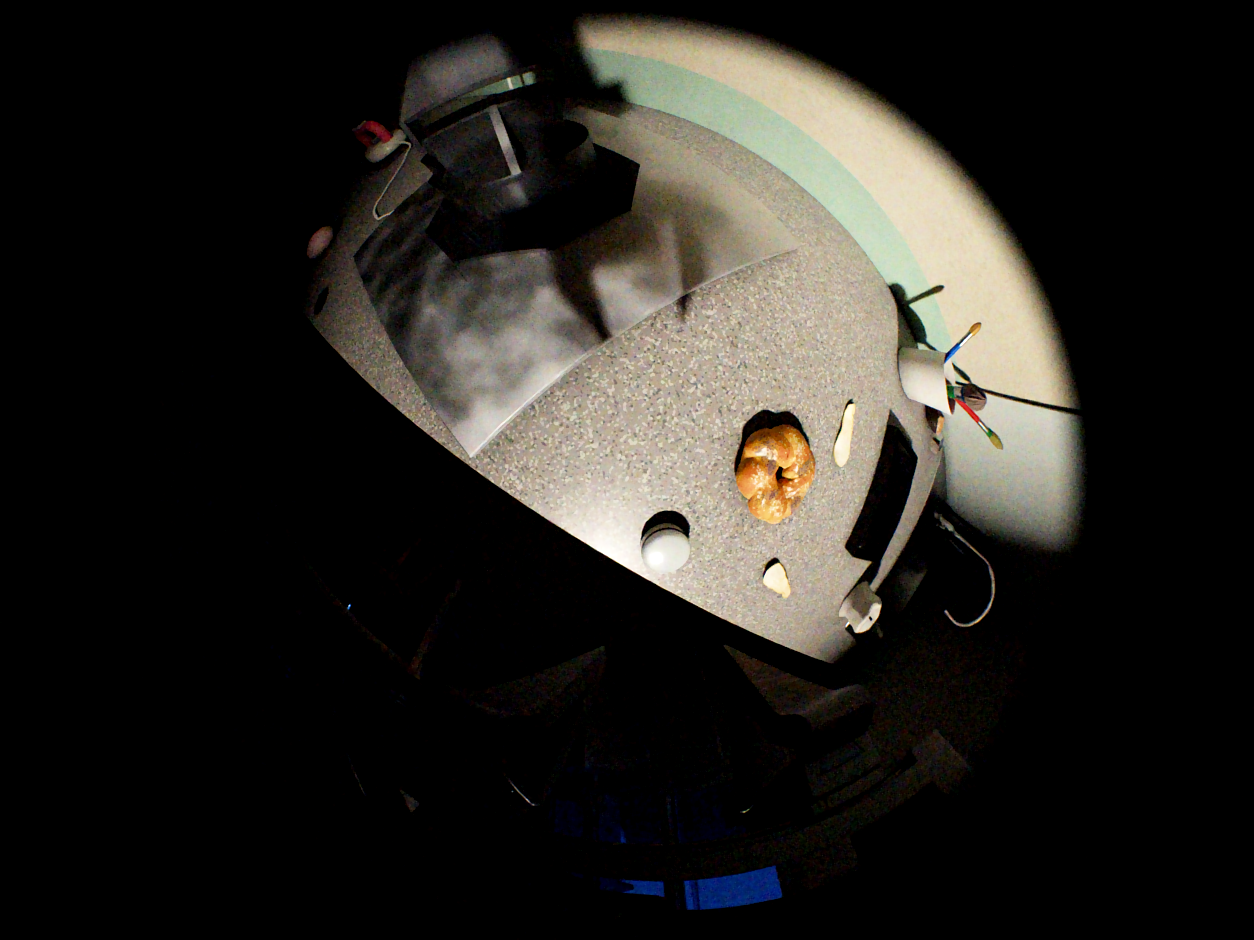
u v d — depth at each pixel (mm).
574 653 1590
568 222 142
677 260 165
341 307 153
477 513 1245
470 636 1566
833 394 216
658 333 204
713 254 160
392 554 1345
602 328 187
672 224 149
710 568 281
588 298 178
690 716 1149
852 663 470
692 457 240
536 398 219
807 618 329
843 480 250
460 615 1493
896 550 302
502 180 71
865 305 166
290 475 1124
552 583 1381
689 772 777
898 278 98
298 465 1102
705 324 201
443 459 1152
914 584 411
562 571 1354
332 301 141
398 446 1120
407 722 1532
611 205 135
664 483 248
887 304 152
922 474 248
